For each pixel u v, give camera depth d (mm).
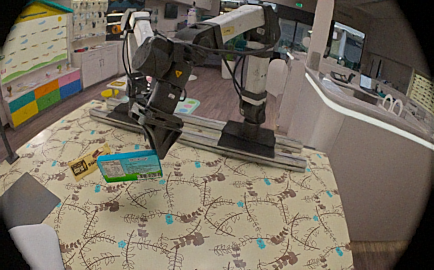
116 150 647
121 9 3920
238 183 590
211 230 439
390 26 5049
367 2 4797
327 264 351
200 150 712
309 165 701
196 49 354
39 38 2105
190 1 6644
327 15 1132
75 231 355
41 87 2245
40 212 356
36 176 455
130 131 761
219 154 705
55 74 2644
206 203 511
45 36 2217
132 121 737
